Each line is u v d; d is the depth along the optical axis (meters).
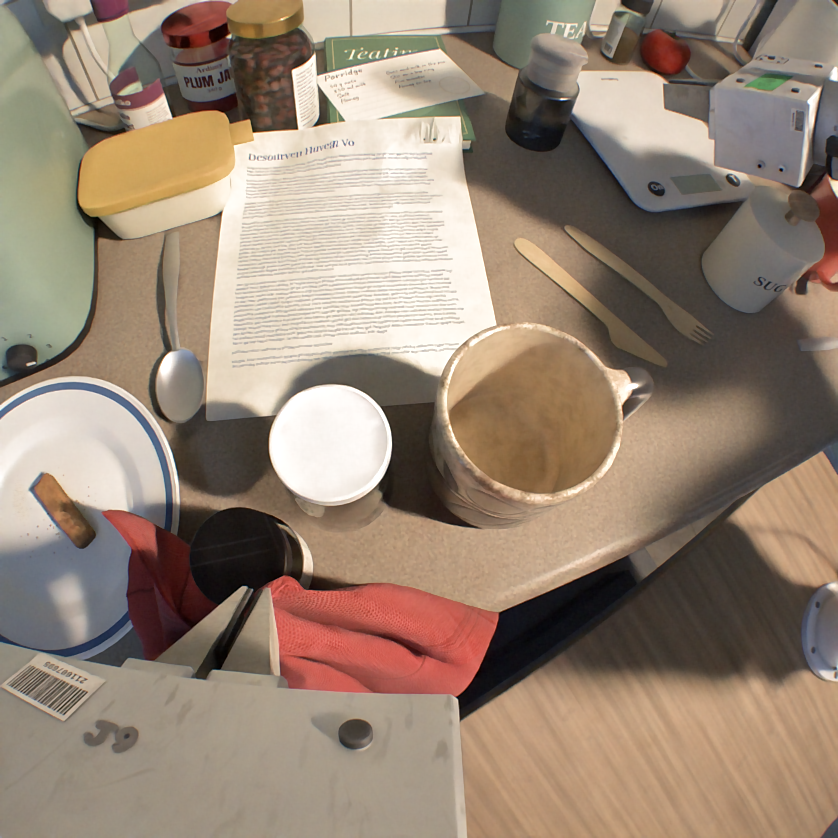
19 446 0.314
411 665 0.244
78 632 0.272
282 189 0.416
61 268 0.303
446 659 0.234
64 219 0.311
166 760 0.071
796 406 0.387
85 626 0.274
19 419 0.314
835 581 0.507
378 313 0.380
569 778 0.431
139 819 0.059
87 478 0.315
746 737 0.449
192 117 0.370
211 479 0.328
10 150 0.236
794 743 0.446
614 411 0.257
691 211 0.453
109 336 0.358
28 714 0.074
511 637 1.022
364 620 0.195
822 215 0.381
